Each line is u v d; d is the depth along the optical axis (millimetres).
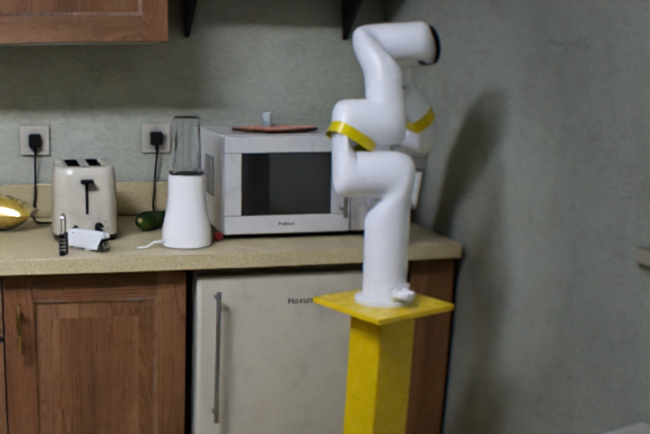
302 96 2928
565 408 1878
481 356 2319
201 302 2378
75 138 2879
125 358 2394
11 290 2338
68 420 2405
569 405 1861
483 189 2306
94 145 2888
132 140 2897
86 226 2492
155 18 2528
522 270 2104
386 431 1970
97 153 2893
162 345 2398
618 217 1682
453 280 2496
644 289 1581
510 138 2149
